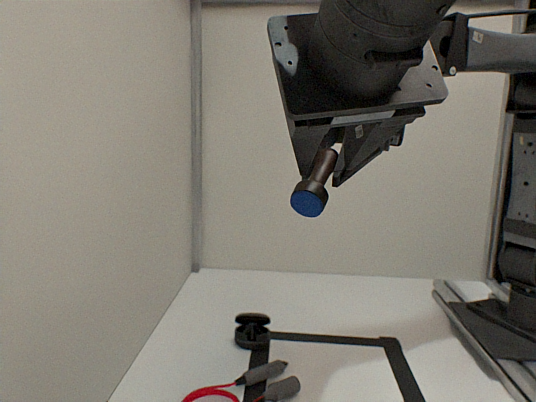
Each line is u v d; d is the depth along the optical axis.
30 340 0.399
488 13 0.485
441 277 1.056
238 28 0.991
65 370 0.466
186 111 0.963
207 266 1.101
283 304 0.892
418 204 1.029
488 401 0.598
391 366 0.676
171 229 0.871
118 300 0.606
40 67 0.400
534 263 0.652
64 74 0.442
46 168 0.415
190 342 0.735
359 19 0.203
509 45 0.538
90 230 0.512
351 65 0.230
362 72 0.232
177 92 0.881
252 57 1.000
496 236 1.008
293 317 0.835
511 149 3.076
